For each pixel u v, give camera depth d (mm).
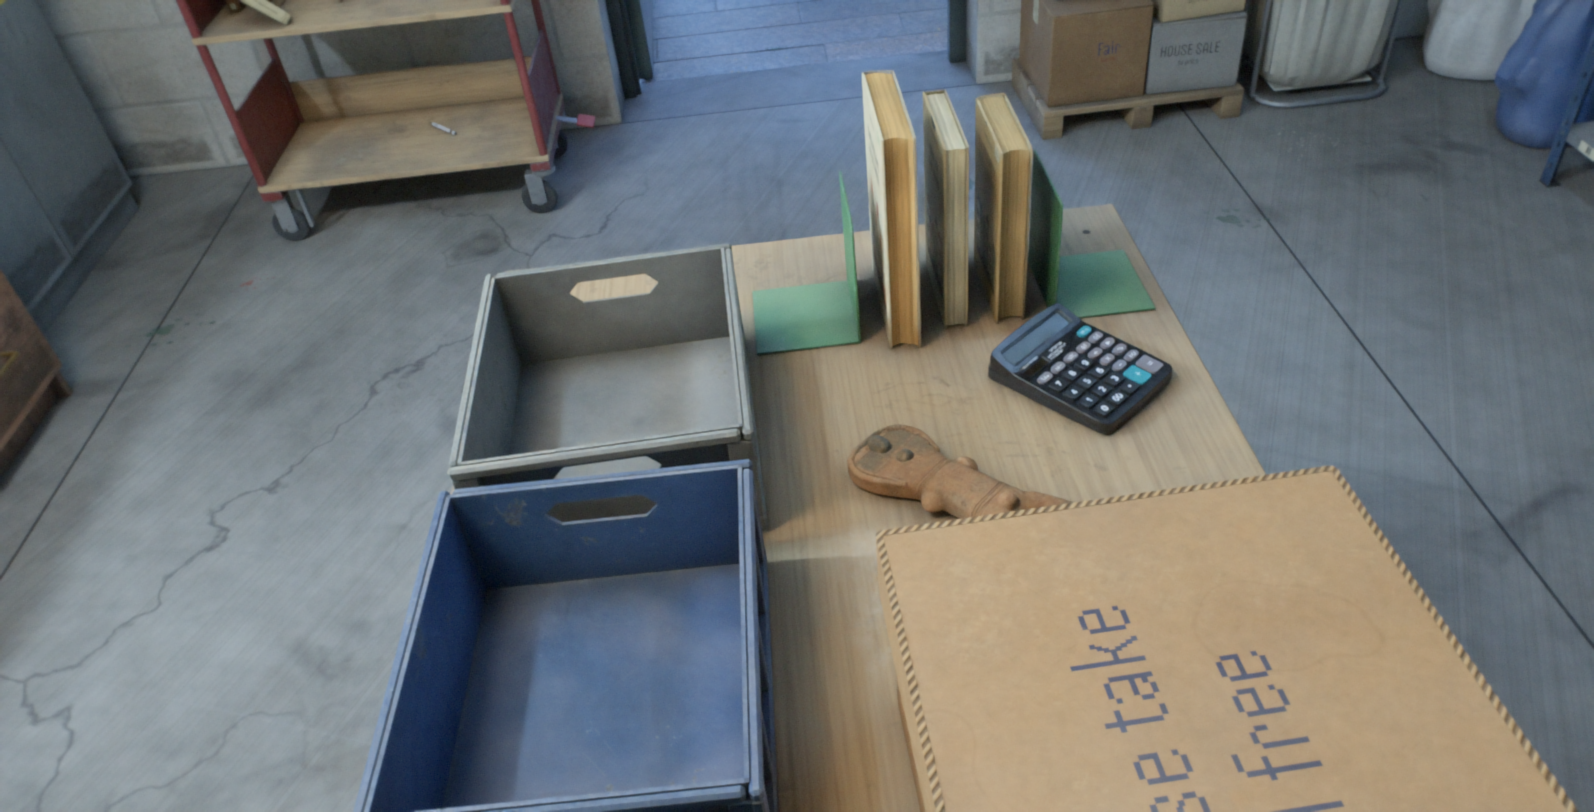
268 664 2046
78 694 2025
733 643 895
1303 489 750
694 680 870
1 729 1978
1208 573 702
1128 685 643
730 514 921
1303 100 3392
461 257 3090
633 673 879
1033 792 597
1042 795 595
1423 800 577
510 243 3128
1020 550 728
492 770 821
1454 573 2008
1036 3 3287
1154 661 654
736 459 941
